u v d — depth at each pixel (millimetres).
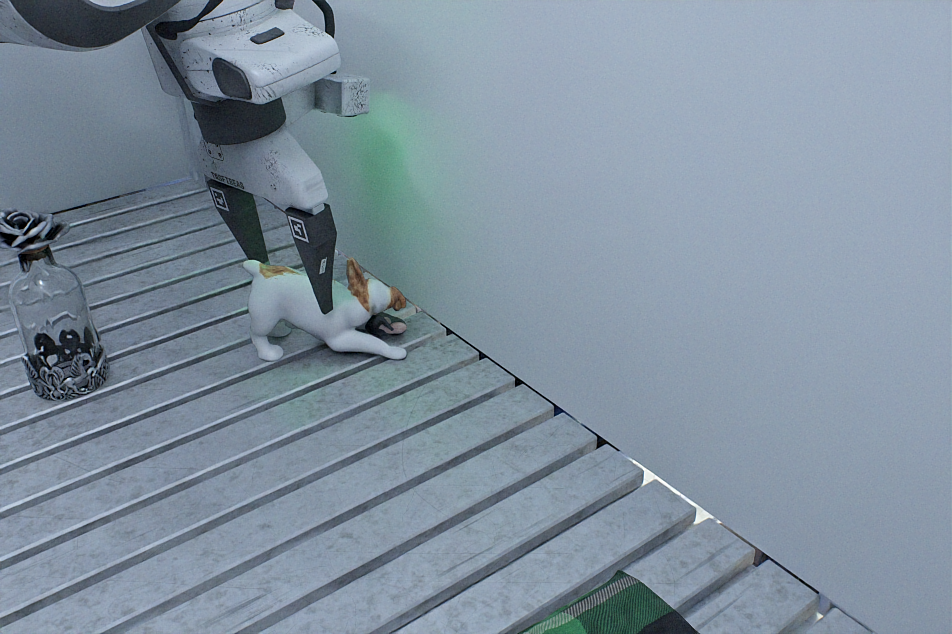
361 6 690
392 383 680
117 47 922
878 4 369
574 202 564
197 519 561
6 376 696
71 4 466
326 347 734
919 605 451
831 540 484
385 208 763
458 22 599
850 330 431
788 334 462
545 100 554
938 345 397
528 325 649
